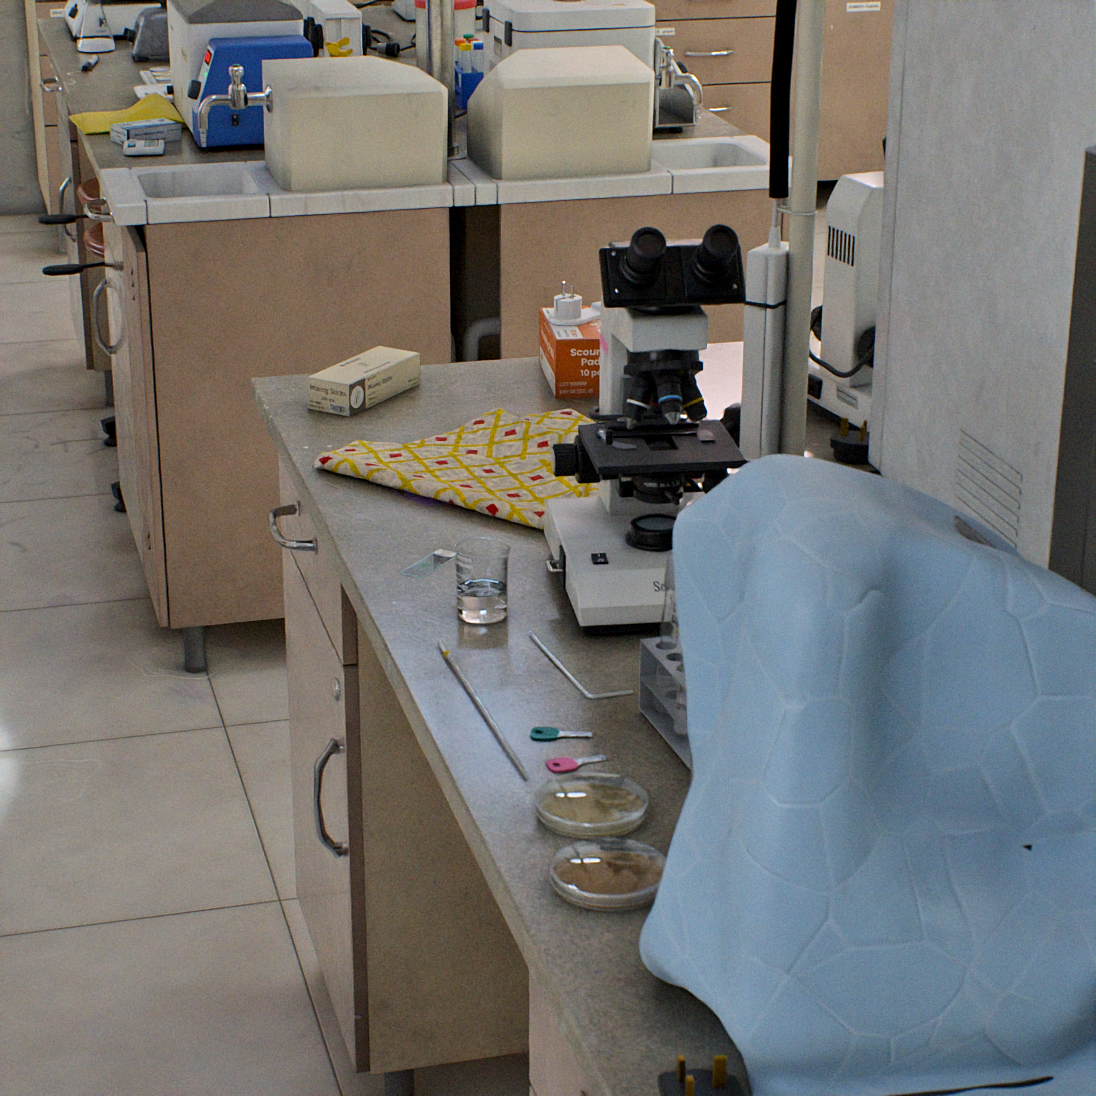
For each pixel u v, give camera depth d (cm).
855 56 728.4
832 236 272.1
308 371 399.0
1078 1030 150.1
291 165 387.3
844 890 141.8
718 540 151.3
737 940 145.9
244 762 383.8
